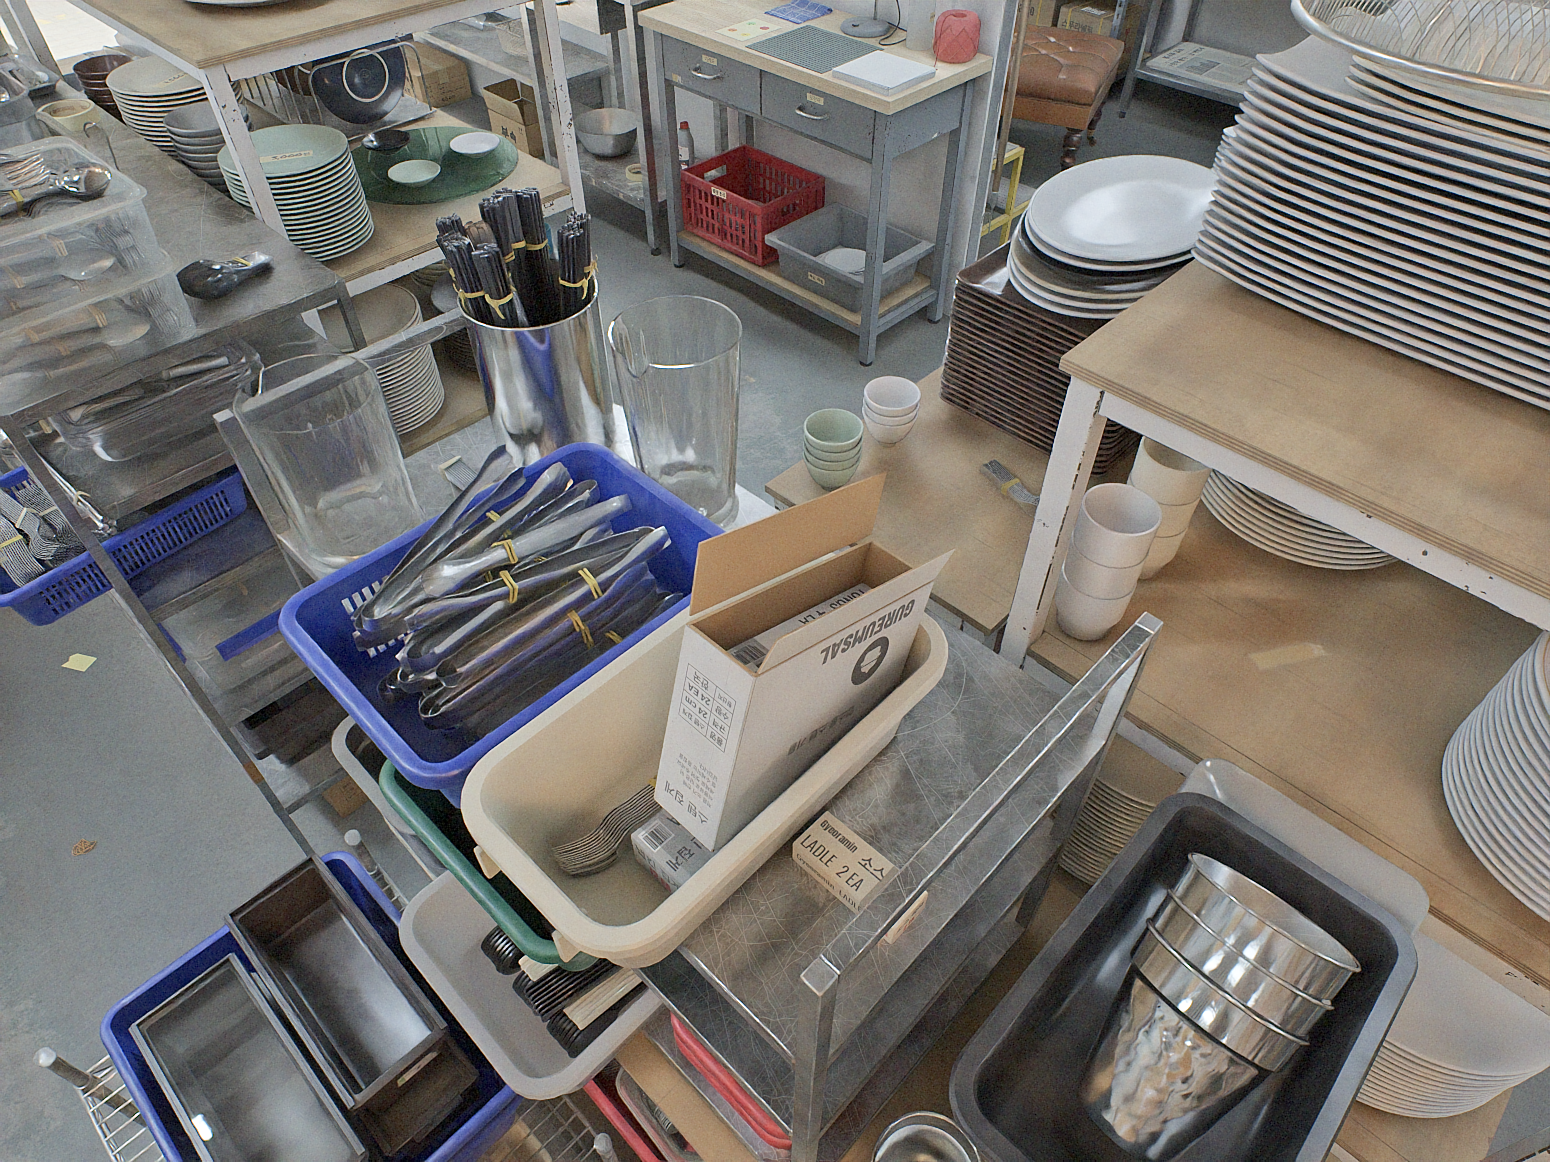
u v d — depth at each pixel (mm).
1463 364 739
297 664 1698
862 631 621
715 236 3451
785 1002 616
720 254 3430
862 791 722
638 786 718
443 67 4593
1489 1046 1005
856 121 2705
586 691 653
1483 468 696
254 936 1197
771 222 3285
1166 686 987
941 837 554
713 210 3590
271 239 1458
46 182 1134
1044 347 1127
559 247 837
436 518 787
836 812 710
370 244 1807
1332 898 622
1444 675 1000
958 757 743
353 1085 1074
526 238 901
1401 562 1112
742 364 3211
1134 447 1217
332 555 887
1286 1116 557
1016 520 1156
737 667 551
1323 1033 602
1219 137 4498
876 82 2588
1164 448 1031
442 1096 1123
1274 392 758
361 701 662
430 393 2053
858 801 716
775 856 685
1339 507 700
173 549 1501
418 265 1822
